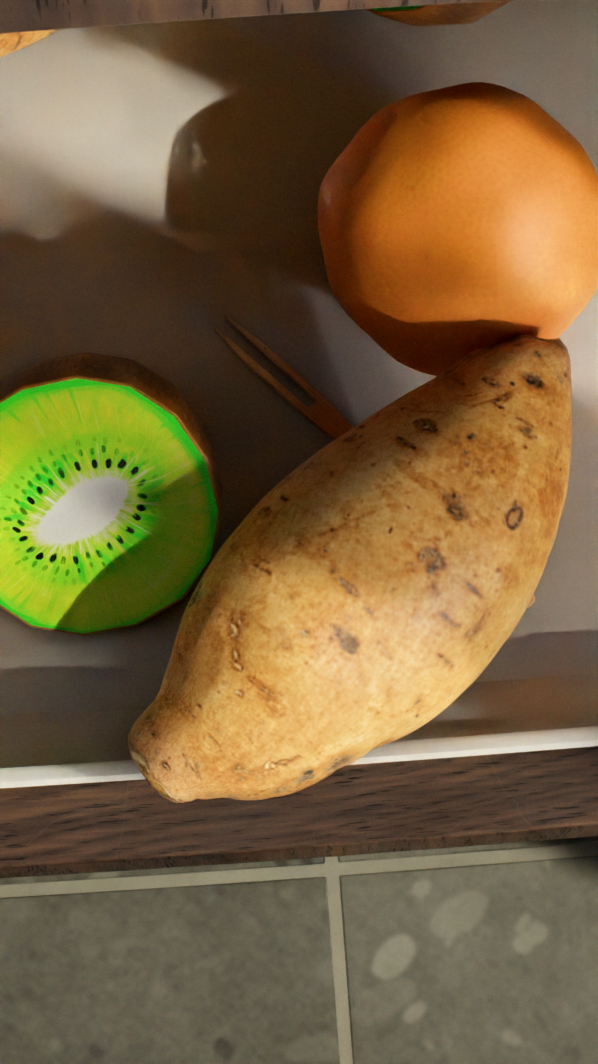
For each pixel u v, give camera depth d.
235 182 0.580
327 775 0.507
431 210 0.522
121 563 0.528
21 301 0.573
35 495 0.524
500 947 0.650
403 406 0.514
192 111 0.585
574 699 0.542
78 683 0.548
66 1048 0.645
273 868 0.657
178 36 0.590
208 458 0.519
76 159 0.582
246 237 0.576
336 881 0.656
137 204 0.579
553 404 0.515
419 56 0.588
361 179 0.531
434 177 0.521
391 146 0.528
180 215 0.578
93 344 0.570
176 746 0.497
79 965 0.651
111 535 0.526
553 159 0.524
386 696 0.498
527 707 0.541
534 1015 0.645
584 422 0.562
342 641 0.493
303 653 0.491
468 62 0.587
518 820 0.542
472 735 0.526
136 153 0.582
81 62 0.589
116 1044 0.645
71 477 0.522
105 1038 0.645
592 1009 0.645
